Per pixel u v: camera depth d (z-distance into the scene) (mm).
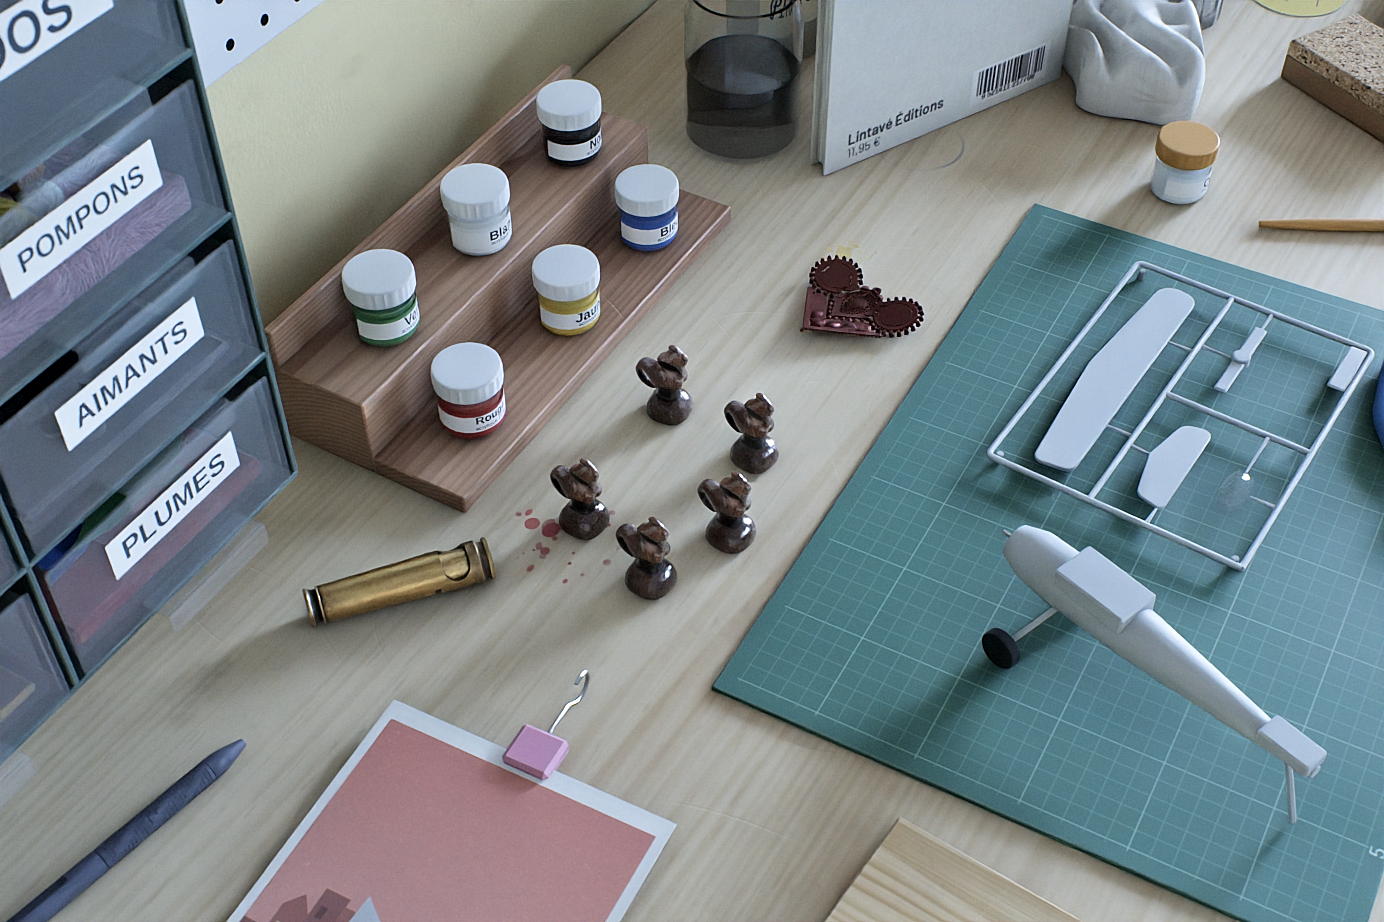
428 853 759
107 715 819
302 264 1001
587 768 797
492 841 763
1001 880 747
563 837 763
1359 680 826
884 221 1073
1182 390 963
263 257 967
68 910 748
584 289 958
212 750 805
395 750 795
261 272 970
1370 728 807
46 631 691
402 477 914
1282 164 1111
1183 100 1121
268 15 861
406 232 968
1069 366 977
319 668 837
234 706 822
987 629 848
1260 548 883
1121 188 1095
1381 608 856
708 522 901
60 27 577
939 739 803
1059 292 1021
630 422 952
